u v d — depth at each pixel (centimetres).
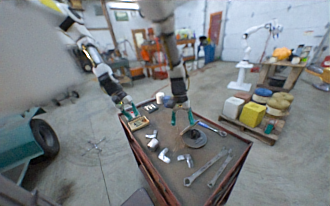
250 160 127.8
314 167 115.6
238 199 99.1
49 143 160.1
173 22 28.3
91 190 116.1
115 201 106.1
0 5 8.1
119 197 108.5
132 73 419.1
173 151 54.7
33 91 9.7
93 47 49.9
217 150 53.0
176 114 80.9
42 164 148.3
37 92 9.9
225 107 176.5
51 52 11.2
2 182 29.4
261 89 199.0
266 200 96.8
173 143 58.8
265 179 110.4
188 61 484.5
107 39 704.3
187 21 677.2
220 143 56.2
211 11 557.6
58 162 148.7
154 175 74.2
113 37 384.9
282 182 107.0
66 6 45.0
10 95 8.8
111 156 149.2
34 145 119.0
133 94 320.5
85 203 106.9
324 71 244.8
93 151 159.0
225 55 577.8
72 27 46.8
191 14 640.2
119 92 49.0
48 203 40.1
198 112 216.8
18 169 105.9
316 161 120.4
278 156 128.8
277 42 415.3
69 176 131.0
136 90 344.9
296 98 227.6
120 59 365.4
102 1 336.9
